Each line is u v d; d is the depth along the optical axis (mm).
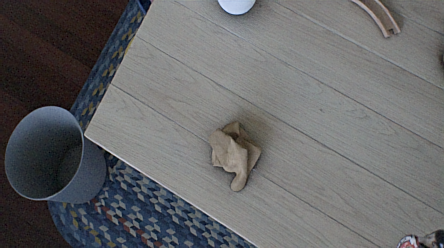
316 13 956
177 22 943
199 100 884
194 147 851
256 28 942
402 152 854
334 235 800
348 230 803
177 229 1326
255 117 874
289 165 842
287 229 802
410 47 931
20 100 1463
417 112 882
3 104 1458
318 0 967
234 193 822
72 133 1312
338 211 814
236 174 834
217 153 812
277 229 801
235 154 794
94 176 1244
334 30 942
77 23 1564
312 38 935
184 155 845
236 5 892
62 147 1354
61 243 1314
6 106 1456
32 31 1550
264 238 796
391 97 892
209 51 921
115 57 1517
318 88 897
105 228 1325
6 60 1511
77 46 1534
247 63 913
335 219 809
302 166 841
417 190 829
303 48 927
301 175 836
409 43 934
